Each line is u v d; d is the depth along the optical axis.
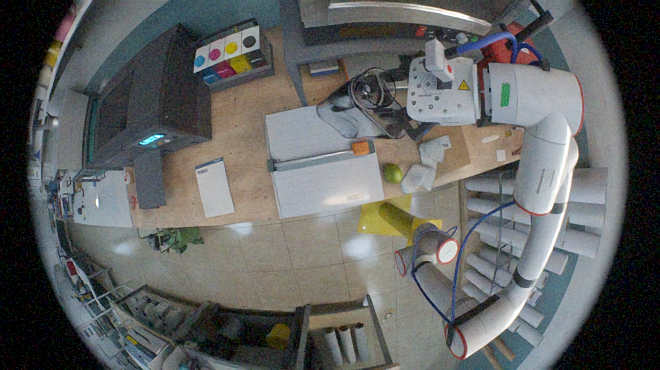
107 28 0.177
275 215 0.626
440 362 1.372
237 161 0.633
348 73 0.612
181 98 0.444
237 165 0.632
